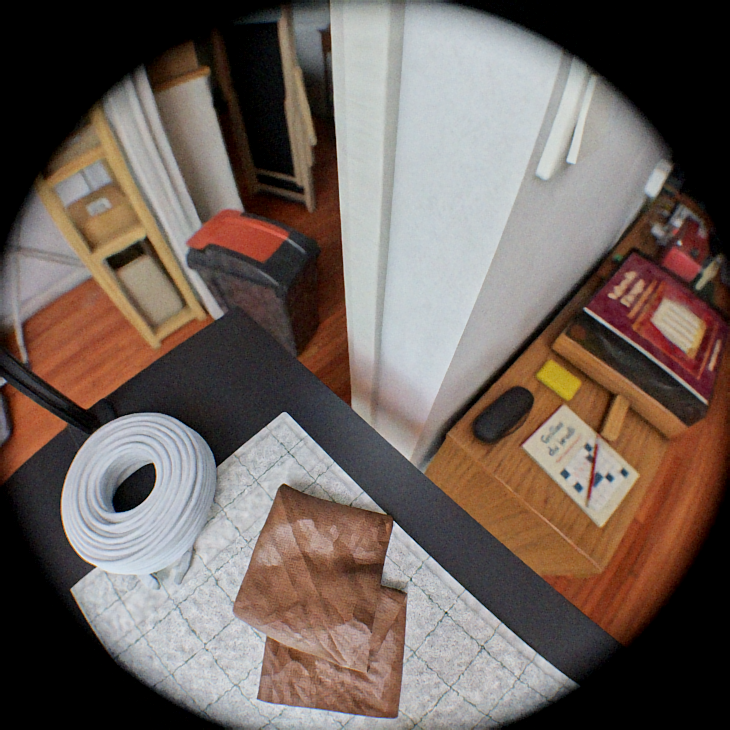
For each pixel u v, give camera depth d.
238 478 0.372
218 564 0.324
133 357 1.426
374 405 0.633
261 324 1.330
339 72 0.219
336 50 0.208
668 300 0.699
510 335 0.578
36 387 0.300
